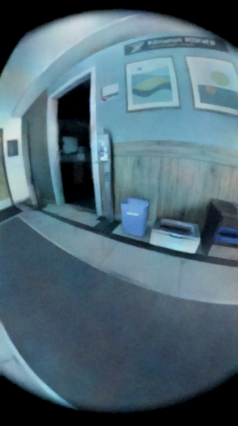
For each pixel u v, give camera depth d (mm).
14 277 571
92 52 545
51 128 1441
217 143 645
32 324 320
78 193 2791
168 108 702
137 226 1097
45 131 1489
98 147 1199
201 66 315
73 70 797
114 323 414
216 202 734
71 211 1748
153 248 955
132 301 533
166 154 902
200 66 320
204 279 585
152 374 150
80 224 1370
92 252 930
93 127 1102
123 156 1110
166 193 1056
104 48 495
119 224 1358
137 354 256
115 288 620
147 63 511
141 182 1135
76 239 1094
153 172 1037
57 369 141
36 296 493
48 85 1034
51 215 1625
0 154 1658
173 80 532
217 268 635
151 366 190
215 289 488
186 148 795
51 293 540
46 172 1863
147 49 400
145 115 835
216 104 473
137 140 980
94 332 362
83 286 624
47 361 163
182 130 754
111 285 639
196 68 355
